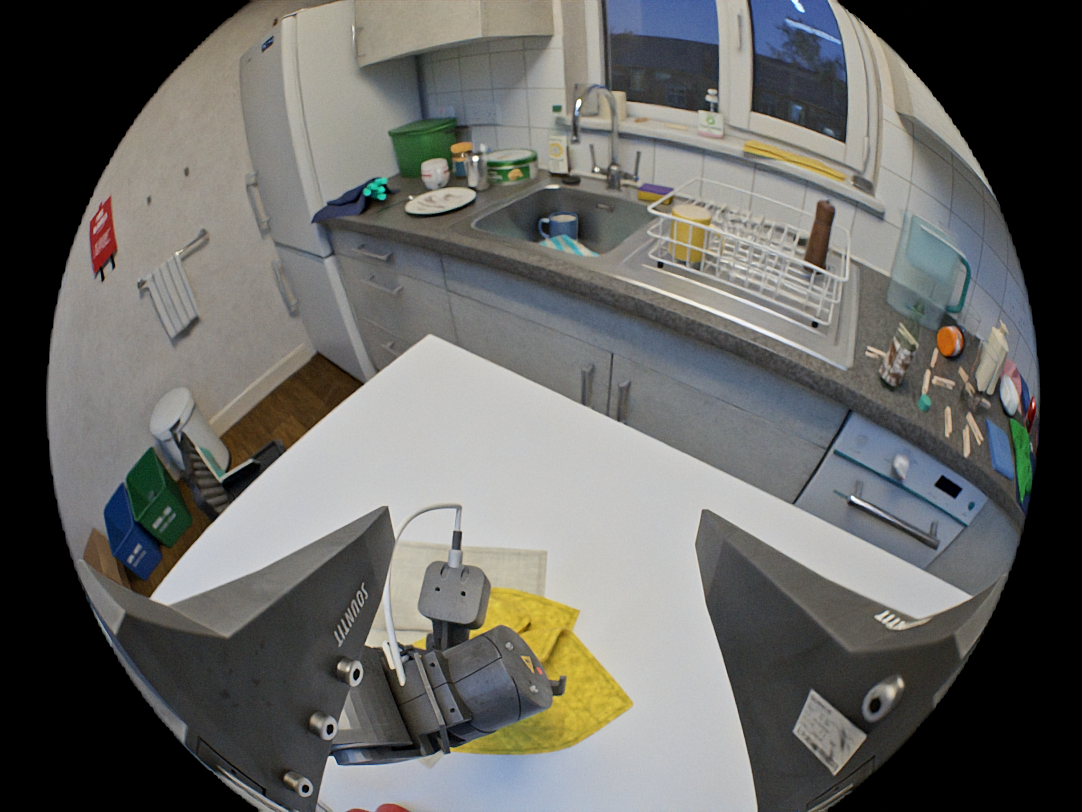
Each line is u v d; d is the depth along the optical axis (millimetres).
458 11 770
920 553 655
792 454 800
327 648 65
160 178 987
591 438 695
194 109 926
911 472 594
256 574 59
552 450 683
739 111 948
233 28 694
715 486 617
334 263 1492
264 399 1975
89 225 625
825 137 829
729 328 702
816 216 724
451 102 1371
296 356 2080
